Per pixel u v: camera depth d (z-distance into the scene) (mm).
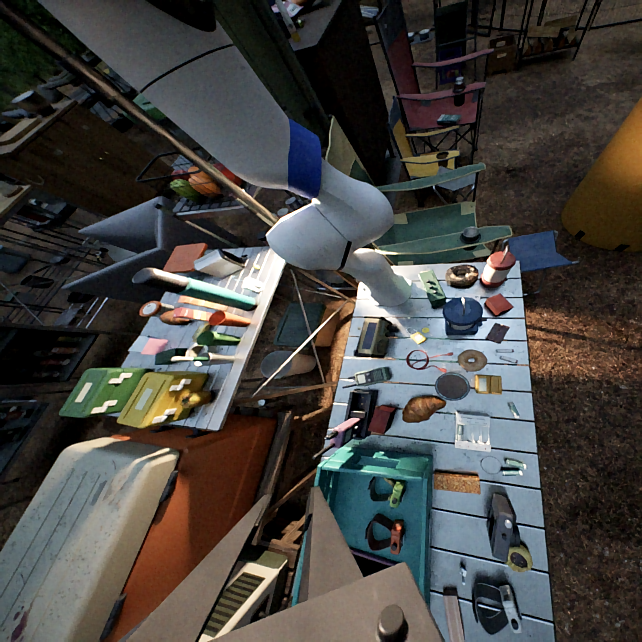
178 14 127
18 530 505
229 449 699
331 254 331
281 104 792
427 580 362
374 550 409
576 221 1309
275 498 868
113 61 139
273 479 824
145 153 1753
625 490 903
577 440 995
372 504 457
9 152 1233
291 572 788
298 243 295
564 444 998
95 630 442
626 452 947
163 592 547
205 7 130
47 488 533
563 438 1007
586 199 1186
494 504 411
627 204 1024
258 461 808
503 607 376
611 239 1230
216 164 592
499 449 465
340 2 1020
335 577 62
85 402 578
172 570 564
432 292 562
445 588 398
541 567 385
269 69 738
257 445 801
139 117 334
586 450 975
